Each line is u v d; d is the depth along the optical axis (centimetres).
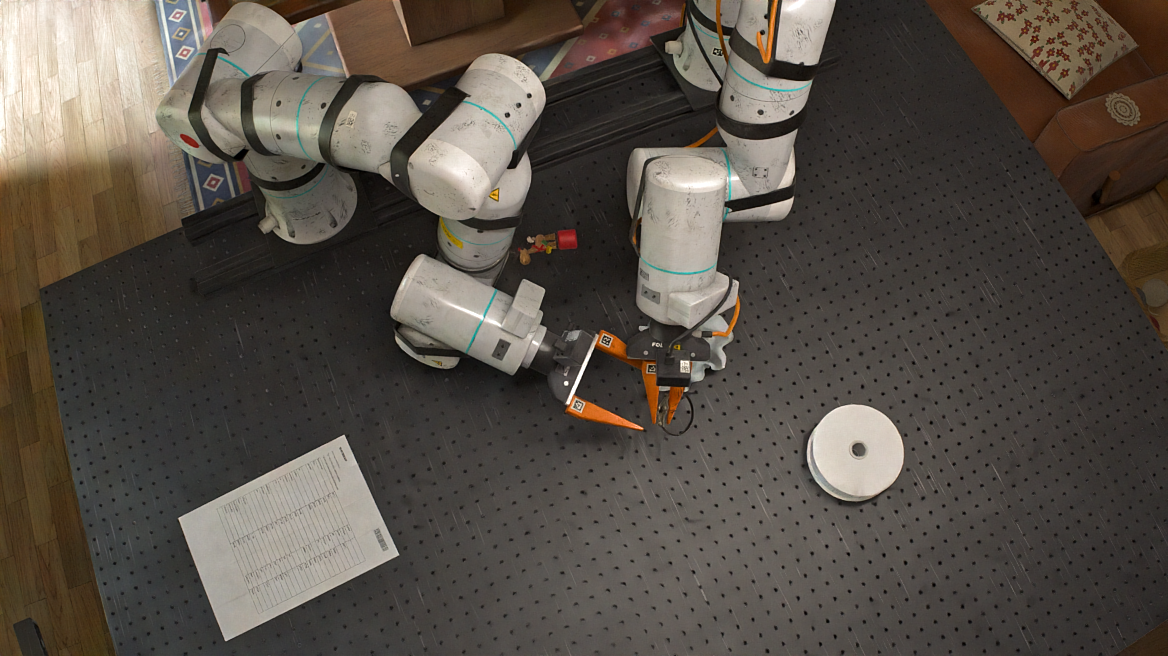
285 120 99.2
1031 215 152.3
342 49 257.3
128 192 245.2
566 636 126.1
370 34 259.3
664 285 109.1
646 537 131.4
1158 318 230.2
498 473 134.9
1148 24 207.1
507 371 121.4
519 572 129.5
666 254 106.8
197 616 126.2
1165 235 241.7
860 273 148.1
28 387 222.7
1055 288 146.9
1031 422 138.0
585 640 125.9
